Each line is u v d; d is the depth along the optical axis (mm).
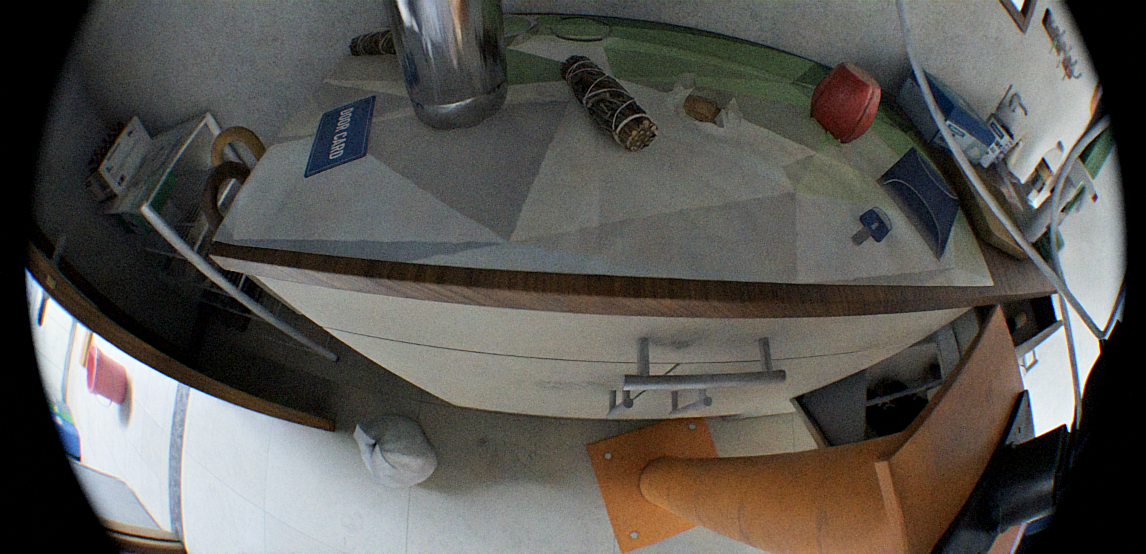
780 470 303
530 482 842
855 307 171
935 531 62
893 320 227
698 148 223
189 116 409
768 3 318
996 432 82
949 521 62
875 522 126
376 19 354
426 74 174
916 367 561
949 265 182
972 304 180
